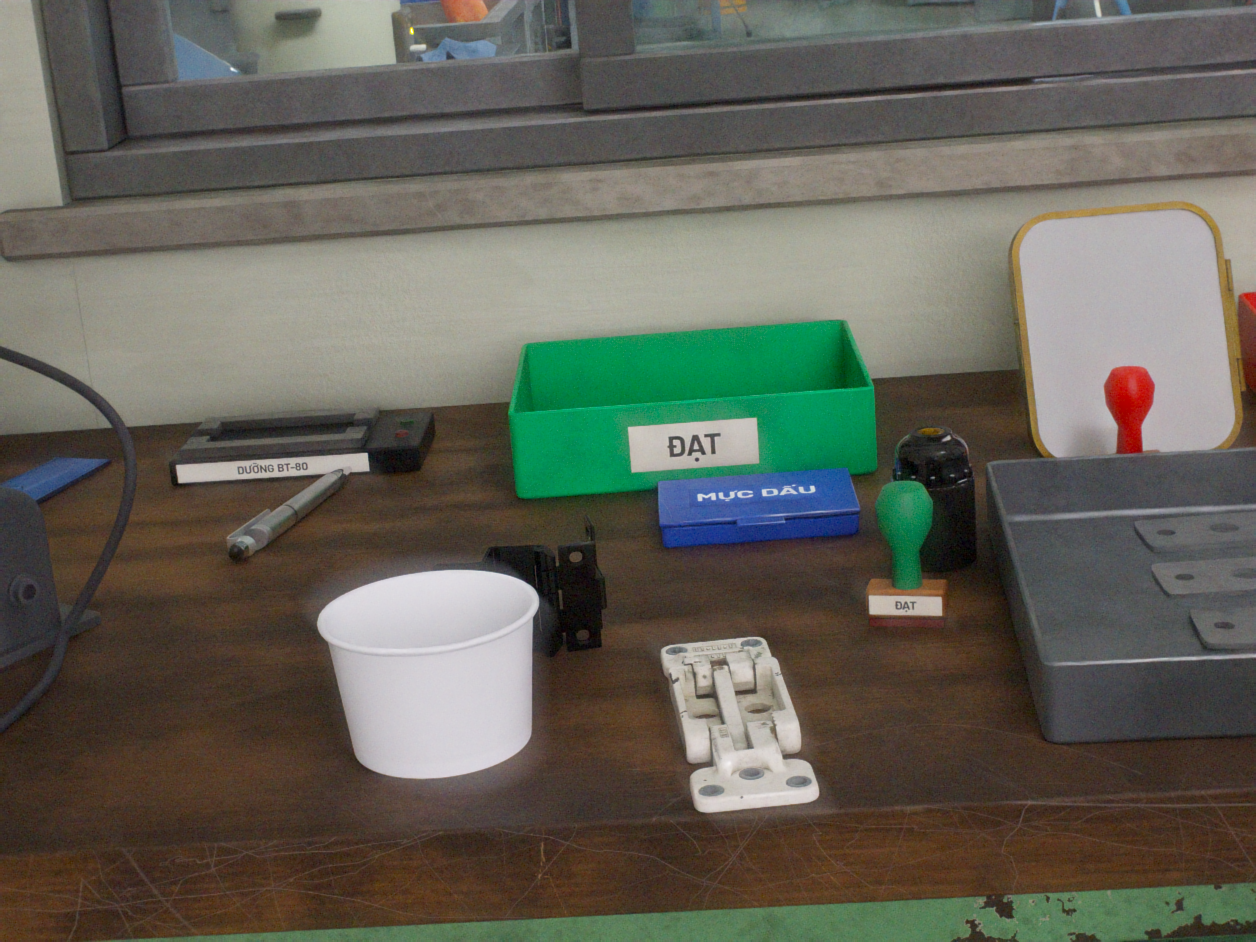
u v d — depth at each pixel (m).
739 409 1.159
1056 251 1.149
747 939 0.844
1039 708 0.842
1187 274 1.153
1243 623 0.915
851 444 1.164
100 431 1.382
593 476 1.170
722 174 1.309
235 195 1.335
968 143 1.308
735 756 0.817
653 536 1.102
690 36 6.885
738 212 1.334
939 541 1.015
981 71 1.325
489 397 1.376
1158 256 1.153
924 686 0.894
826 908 0.839
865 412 1.159
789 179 1.308
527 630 0.854
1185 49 1.316
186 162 1.351
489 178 1.322
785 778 0.809
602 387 1.318
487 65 1.367
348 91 1.375
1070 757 0.820
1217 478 1.057
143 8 1.364
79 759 0.890
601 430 1.162
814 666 0.923
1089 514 1.067
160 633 1.023
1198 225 1.156
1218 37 1.313
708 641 0.945
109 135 1.357
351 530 1.149
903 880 0.801
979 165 1.301
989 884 0.800
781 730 0.835
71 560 1.138
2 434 1.396
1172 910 0.834
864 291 1.346
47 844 0.816
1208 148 1.293
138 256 1.357
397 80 1.372
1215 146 1.293
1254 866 0.794
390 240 1.348
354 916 0.814
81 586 1.097
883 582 0.963
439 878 0.808
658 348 1.310
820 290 1.347
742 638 0.945
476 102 1.374
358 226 1.327
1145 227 1.154
